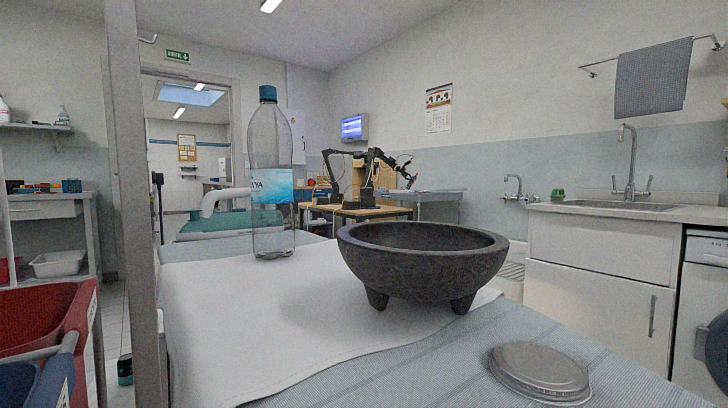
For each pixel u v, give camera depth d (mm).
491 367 274
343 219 2898
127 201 845
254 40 3290
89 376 1644
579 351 301
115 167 3019
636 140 1652
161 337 1096
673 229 1189
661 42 1627
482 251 310
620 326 1321
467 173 2595
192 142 8391
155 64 3138
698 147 1544
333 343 312
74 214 2441
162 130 7986
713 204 1500
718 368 1089
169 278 501
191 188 8475
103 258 3032
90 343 1963
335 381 256
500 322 358
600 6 1821
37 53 2670
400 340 317
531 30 2129
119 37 809
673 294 1190
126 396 1138
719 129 1488
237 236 856
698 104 1536
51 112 2745
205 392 242
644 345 1263
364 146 3712
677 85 1429
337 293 443
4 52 2564
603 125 1839
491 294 435
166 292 459
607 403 233
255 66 3716
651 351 1248
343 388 248
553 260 1532
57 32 2730
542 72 2088
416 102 3005
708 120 1514
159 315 1225
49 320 697
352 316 372
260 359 286
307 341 316
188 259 624
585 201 1796
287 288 463
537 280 1581
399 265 303
